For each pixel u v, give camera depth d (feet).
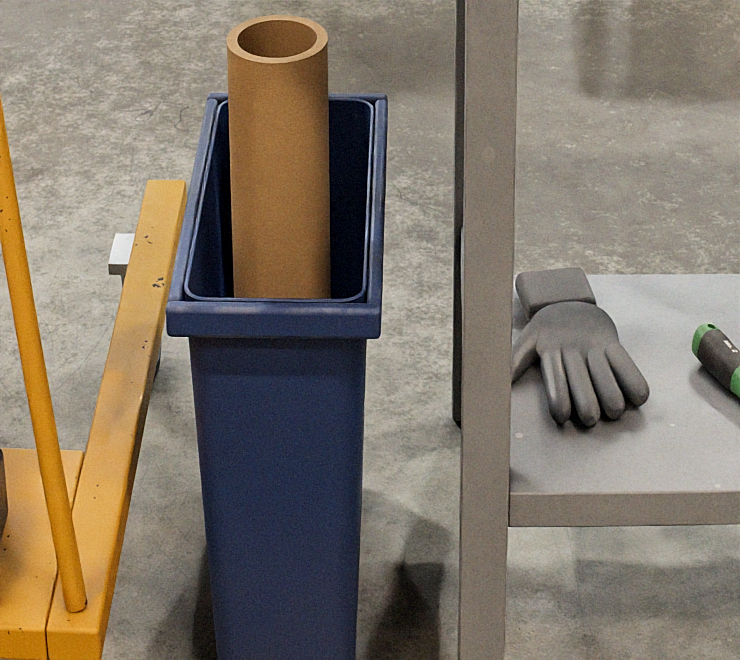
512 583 6.996
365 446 7.691
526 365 6.572
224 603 6.360
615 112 10.057
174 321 5.959
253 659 6.427
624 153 9.692
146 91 10.257
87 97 10.200
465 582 6.143
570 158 9.651
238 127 6.105
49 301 8.557
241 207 6.181
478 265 5.821
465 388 5.941
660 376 6.589
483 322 5.875
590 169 9.557
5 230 5.626
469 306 5.860
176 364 8.160
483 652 6.220
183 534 7.224
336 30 10.876
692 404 6.450
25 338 5.674
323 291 6.298
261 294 6.224
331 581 6.320
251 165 6.106
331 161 7.163
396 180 9.470
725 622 6.797
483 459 6.012
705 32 10.857
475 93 5.663
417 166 9.586
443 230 9.078
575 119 9.994
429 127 9.923
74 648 5.769
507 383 5.934
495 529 6.085
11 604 5.837
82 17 11.026
